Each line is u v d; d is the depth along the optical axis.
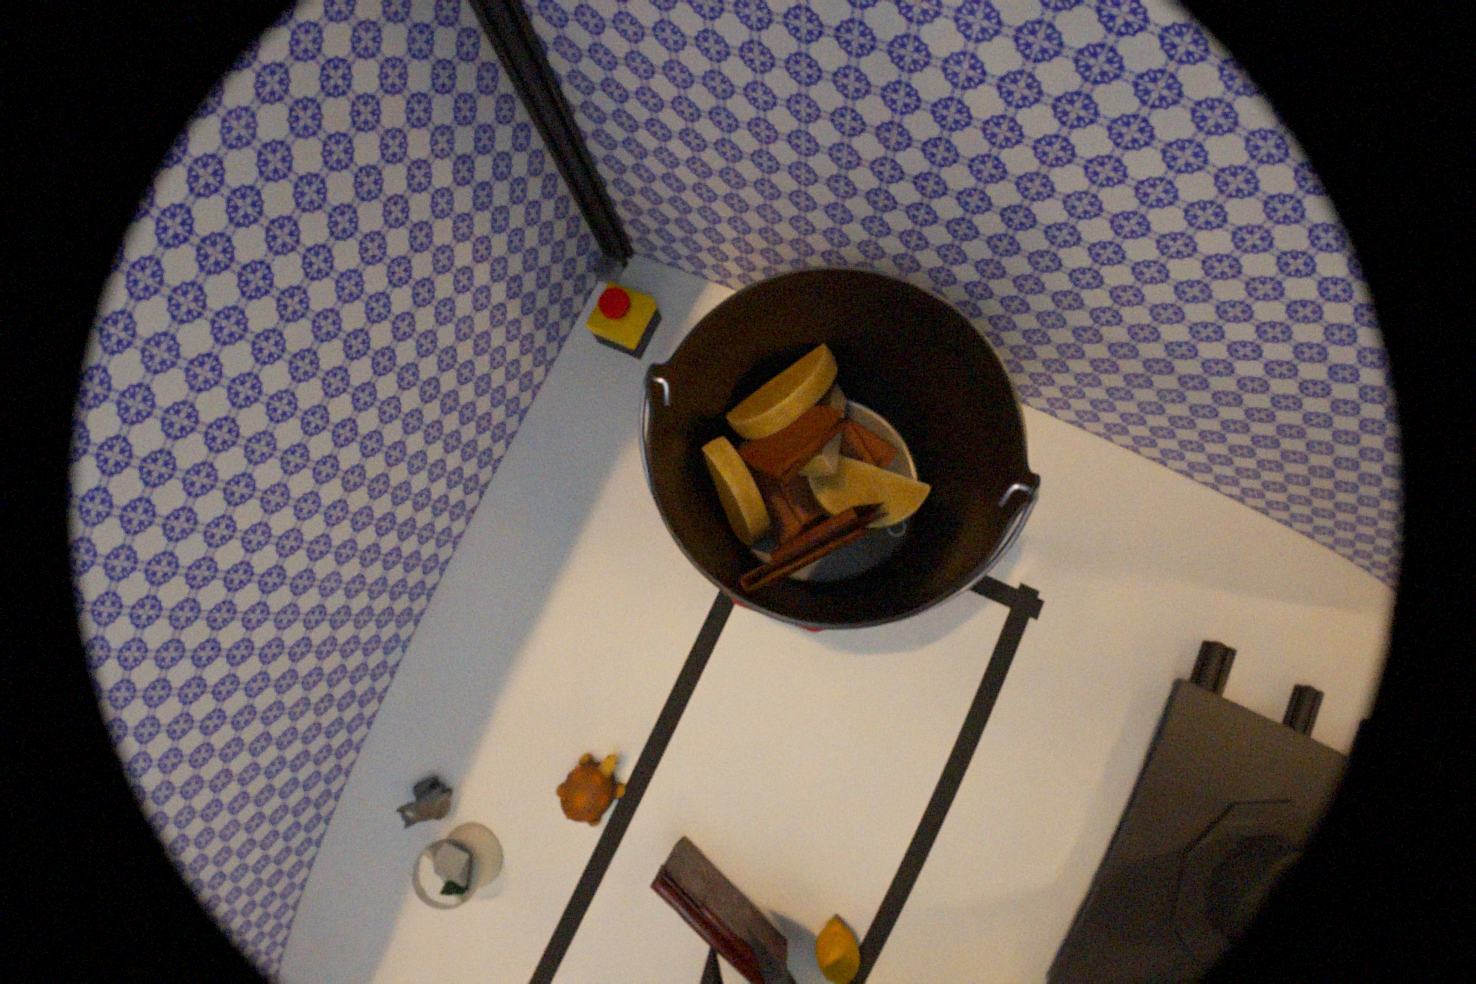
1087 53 0.292
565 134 0.567
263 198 0.349
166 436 0.352
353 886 0.688
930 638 0.678
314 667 0.586
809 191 0.529
